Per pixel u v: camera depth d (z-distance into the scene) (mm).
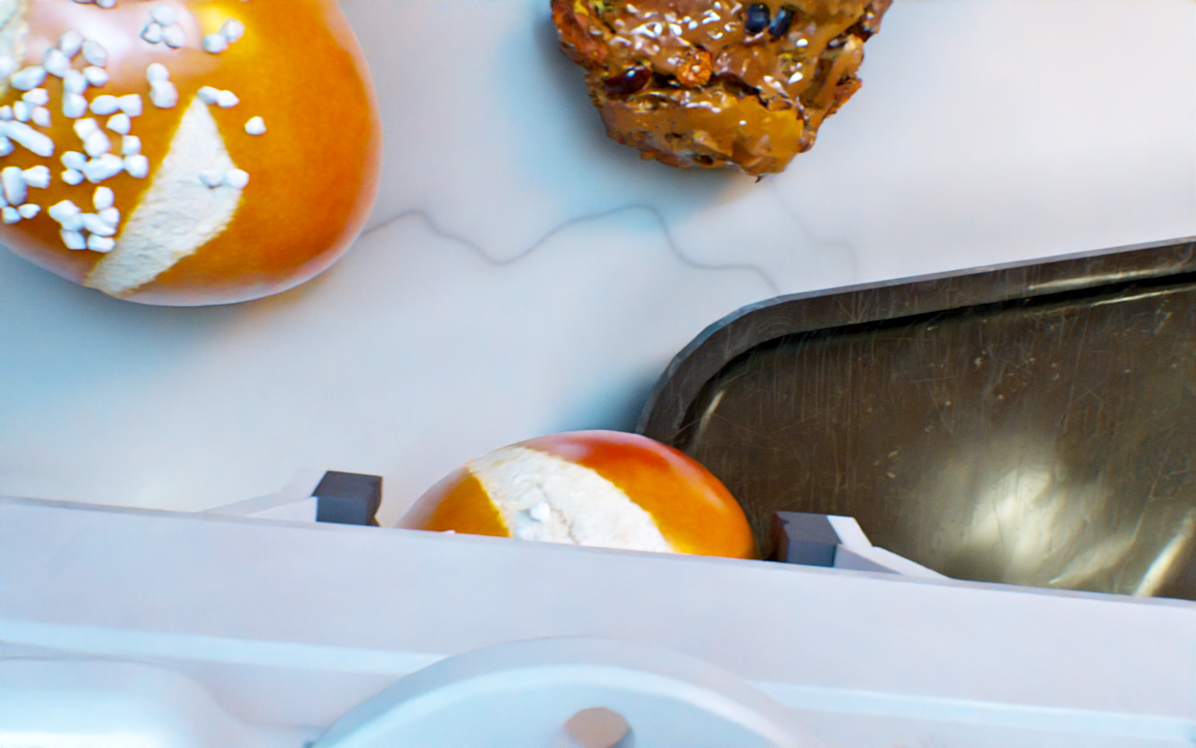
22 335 241
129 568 142
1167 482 366
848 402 314
